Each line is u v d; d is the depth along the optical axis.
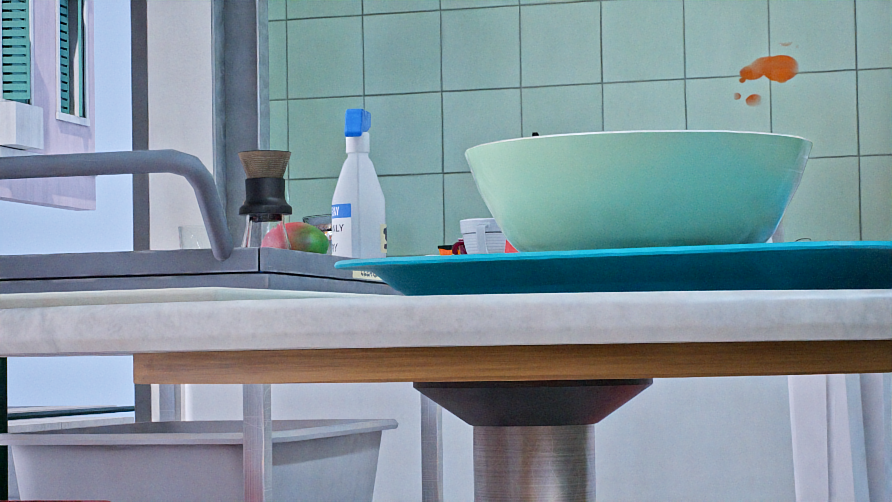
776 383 3.057
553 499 1.308
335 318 0.964
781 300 0.963
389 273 1.129
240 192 3.815
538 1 3.913
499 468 1.316
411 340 0.960
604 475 3.119
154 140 3.810
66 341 1.027
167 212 3.798
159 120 3.809
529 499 1.307
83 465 2.559
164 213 3.799
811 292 0.970
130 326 1.004
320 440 2.684
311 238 3.466
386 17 3.992
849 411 2.233
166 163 2.319
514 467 1.310
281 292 1.211
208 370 1.187
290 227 3.487
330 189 4.008
